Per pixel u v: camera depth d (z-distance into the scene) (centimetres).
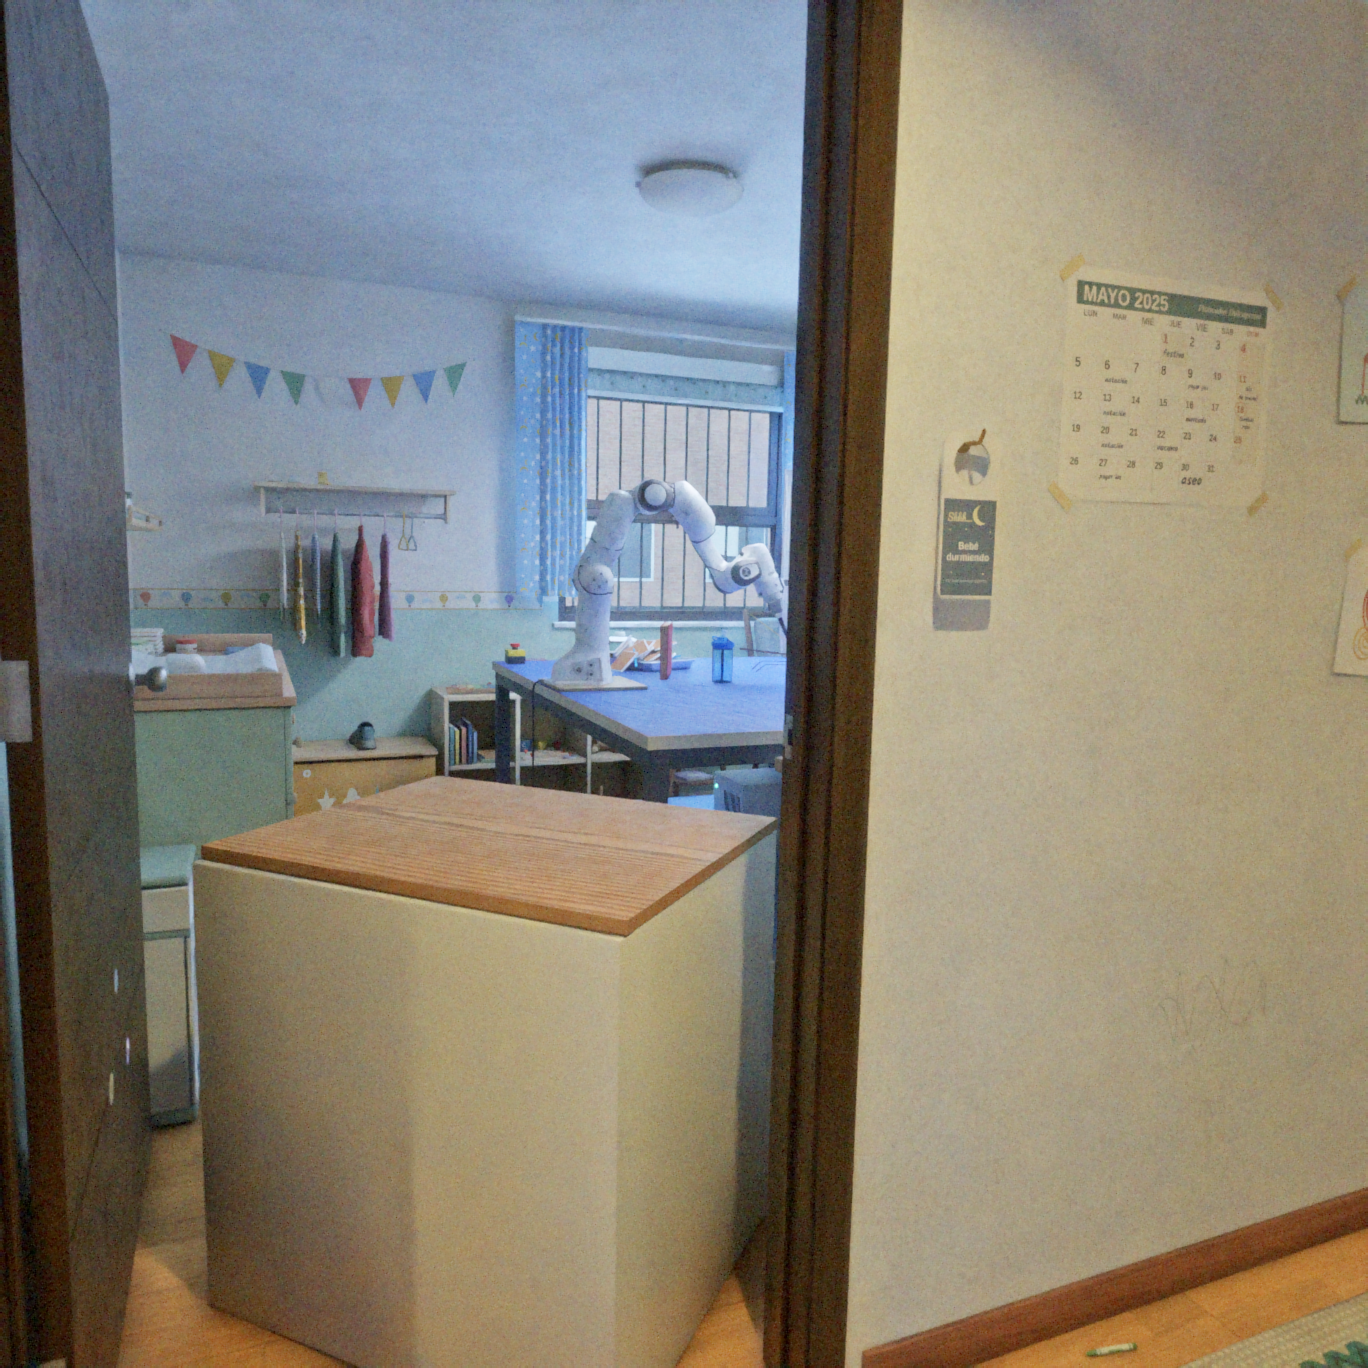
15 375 110.5
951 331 140.4
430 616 466.2
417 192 329.1
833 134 134.6
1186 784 167.9
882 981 148.6
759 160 296.8
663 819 186.9
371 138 287.2
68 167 143.8
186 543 424.3
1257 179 158.8
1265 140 158.5
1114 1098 169.8
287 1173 161.4
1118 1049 168.9
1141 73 147.8
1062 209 145.2
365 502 449.7
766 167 302.0
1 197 108.2
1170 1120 175.7
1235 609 167.6
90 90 167.9
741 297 450.4
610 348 475.9
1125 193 149.2
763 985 188.8
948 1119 156.4
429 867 155.4
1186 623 163.8
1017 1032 159.8
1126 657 159.6
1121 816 163.1
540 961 138.2
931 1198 156.9
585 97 258.8
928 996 152.2
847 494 135.6
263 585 437.6
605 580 322.6
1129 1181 173.5
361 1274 157.2
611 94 256.8
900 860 147.3
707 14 218.3
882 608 141.2
